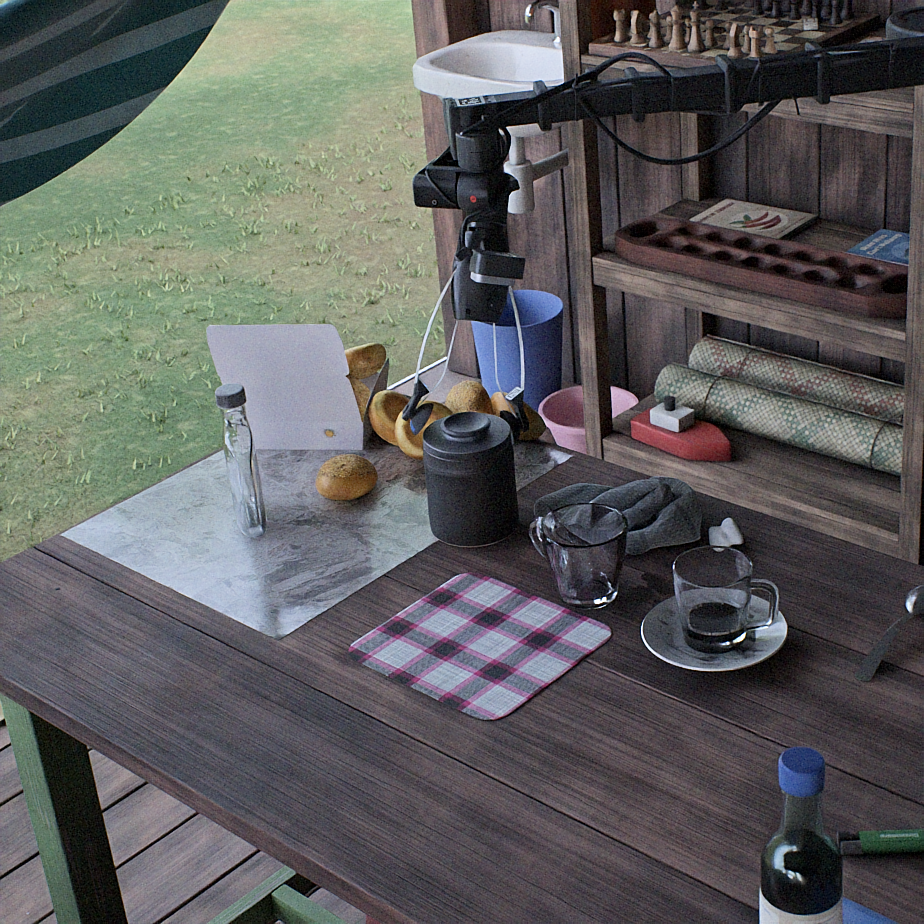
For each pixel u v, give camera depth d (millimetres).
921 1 2572
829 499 3131
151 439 3899
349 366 2205
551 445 2119
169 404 4052
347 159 5541
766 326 3022
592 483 2027
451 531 1918
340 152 5611
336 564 1915
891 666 1661
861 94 2715
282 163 5563
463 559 1902
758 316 3025
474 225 1920
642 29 3092
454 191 1903
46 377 4249
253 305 4538
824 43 2934
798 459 3270
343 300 4513
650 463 3351
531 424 2095
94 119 3110
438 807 1536
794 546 1866
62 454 3872
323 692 1708
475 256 1859
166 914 2530
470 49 3564
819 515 3110
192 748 1643
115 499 3664
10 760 2892
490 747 1605
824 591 1785
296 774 1595
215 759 1625
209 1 3213
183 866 2619
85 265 4907
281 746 1634
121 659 1787
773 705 1623
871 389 3278
